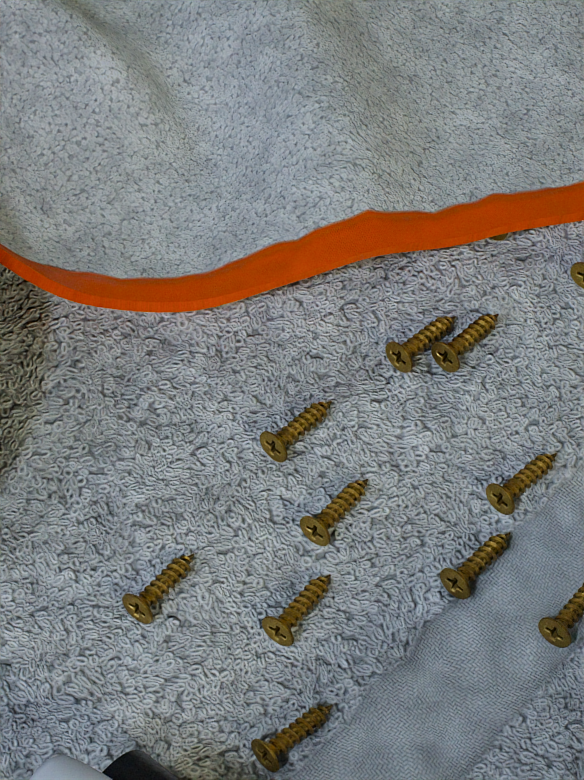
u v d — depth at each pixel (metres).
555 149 0.464
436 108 0.469
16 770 0.397
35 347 0.443
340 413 0.435
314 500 0.425
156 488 0.426
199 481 0.427
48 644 0.410
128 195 0.459
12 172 0.462
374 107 0.458
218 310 0.447
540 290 0.450
